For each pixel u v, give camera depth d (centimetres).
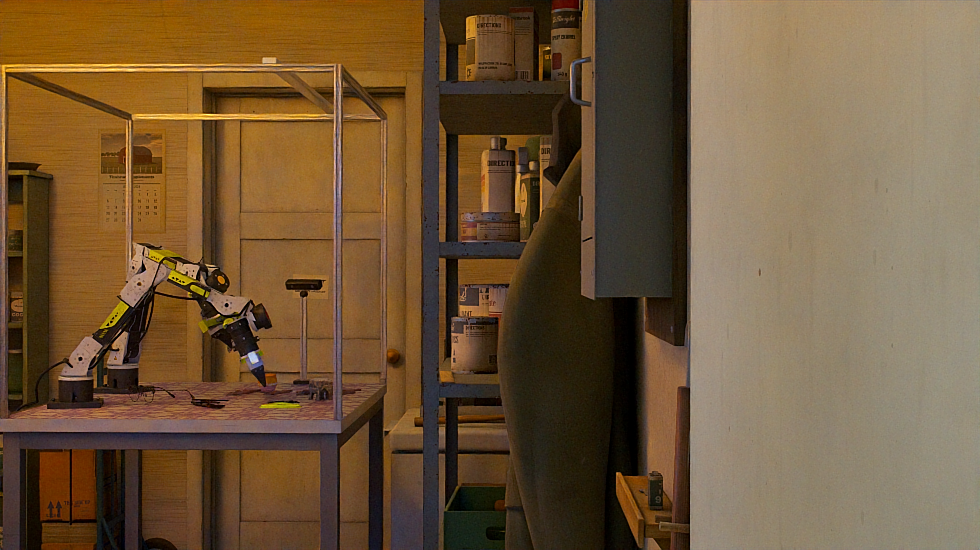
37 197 553.2
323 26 566.5
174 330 568.0
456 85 283.5
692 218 117.6
